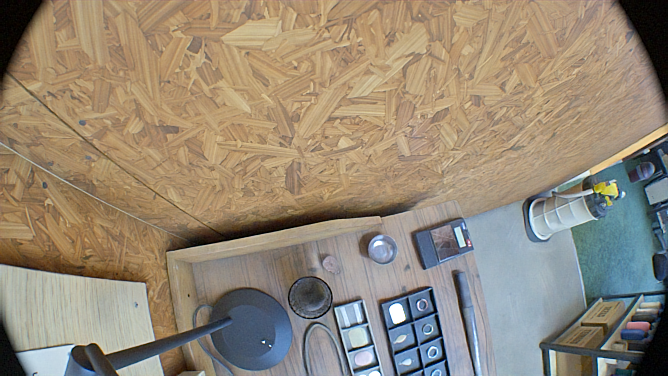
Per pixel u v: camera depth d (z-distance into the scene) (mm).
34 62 65
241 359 383
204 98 159
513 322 1302
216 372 388
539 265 1438
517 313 1322
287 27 124
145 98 136
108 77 106
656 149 1739
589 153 685
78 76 92
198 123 182
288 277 461
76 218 185
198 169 247
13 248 96
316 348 422
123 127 151
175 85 137
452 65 179
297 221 548
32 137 106
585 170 1220
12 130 88
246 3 101
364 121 243
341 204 502
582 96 246
